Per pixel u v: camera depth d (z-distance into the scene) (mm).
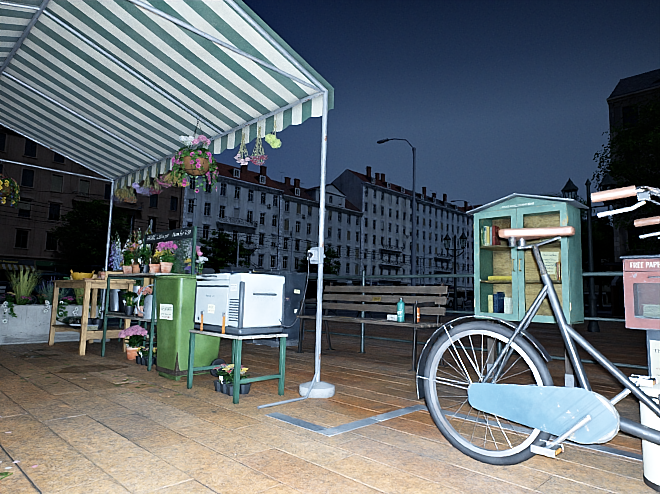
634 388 1576
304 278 6268
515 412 1783
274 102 3732
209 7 2932
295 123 3675
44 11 3351
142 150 5250
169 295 3619
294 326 6087
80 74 4030
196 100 3981
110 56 3666
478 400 1892
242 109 3938
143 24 3219
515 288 3877
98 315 6231
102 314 6143
